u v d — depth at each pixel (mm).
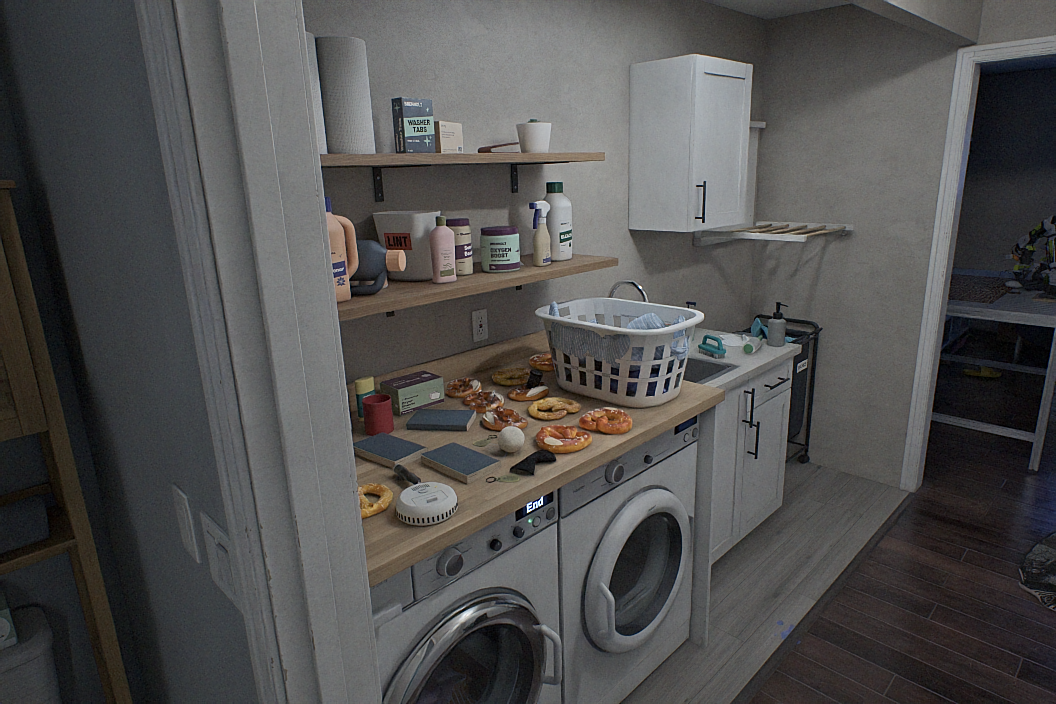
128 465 1236
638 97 2689
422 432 1821
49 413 1266
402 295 1694
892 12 2163
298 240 725
